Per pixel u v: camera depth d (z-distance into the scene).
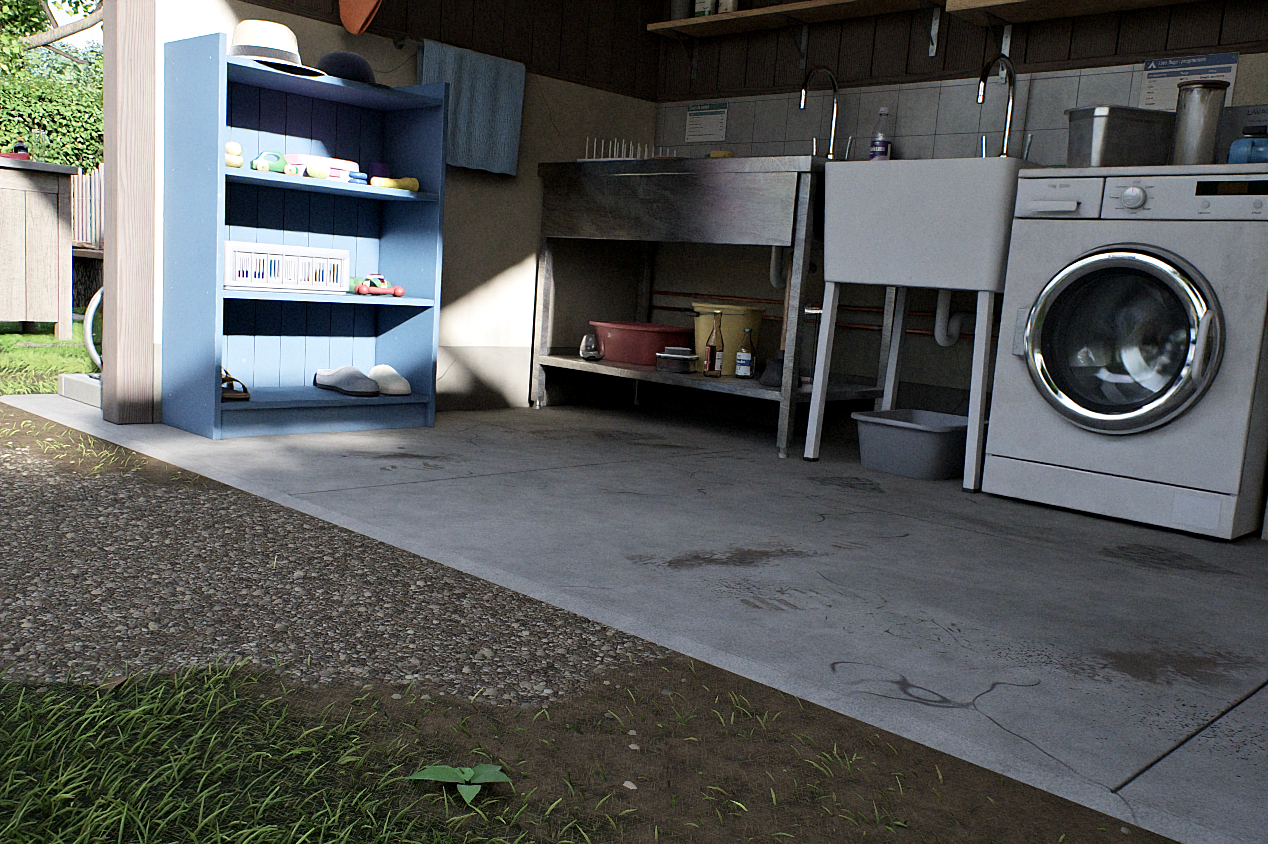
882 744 1.319
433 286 3.457
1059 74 3.373
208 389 3.011
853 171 3.183
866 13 3.772
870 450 3.278
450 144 3.691
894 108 3.756
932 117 3.663
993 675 1.556
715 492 2.764
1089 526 2.675
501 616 1.697
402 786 1.128
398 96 3.266
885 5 3.653
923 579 2.056
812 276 4.014
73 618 1.562
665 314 4.512
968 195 2.951
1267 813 1.190
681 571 1.988
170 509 2.238
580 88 4.189
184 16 3.118
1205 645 1.776
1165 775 1.265
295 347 3.484
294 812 1.062
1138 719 1.431
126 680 1.354
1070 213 2.764
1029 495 2.876
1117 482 2.723
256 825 1.022
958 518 2.656
